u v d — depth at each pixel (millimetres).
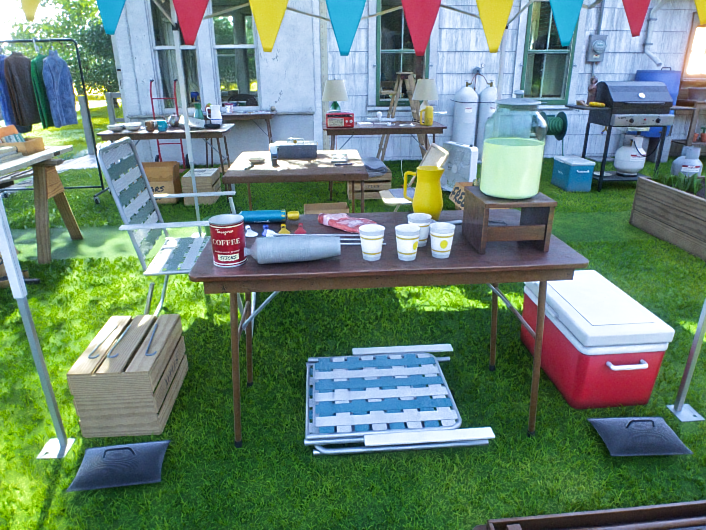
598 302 2062
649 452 1682
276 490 1593
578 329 1884
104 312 2763
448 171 5292
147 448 1686
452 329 2559
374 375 2051
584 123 7127
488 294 2966
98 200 4999
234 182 2861
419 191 1845
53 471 1676
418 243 1622
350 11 1320
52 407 1725
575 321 1921
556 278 1525
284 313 2752
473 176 4994
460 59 6684
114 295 2993
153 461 1643
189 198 4913
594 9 6562
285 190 5469
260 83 6594
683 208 3603
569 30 1376
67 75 4862
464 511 1521
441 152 3352
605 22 6627
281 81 6587
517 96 1481
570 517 1425
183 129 4767
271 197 5181
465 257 1535
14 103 4588
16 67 4593
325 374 2060
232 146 6874
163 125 4635
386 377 2039
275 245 1460
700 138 7108
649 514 1448
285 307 2819
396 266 1472
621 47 6762
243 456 1747
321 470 1681
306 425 1809
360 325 2635
